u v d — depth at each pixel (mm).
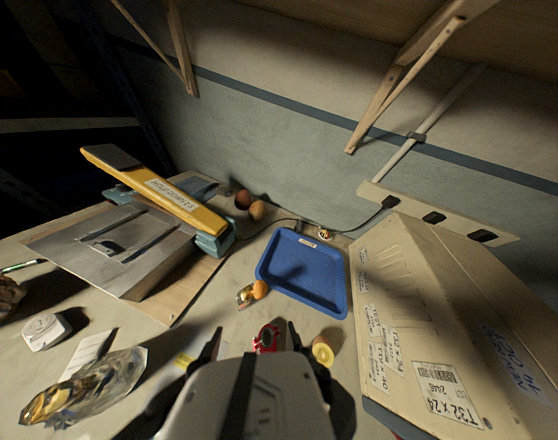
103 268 268
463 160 327
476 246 344
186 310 305
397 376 227
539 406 138
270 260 436
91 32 404
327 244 551
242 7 298
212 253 370
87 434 192
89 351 234
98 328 261
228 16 314
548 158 283
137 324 274
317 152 434
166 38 387
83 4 379
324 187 509
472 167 330
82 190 610
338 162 431
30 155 591
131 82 521
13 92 430
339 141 391
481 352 163
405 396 208
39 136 754
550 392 149
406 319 244
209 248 350
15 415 189
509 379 149
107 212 352
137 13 375
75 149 690
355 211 530
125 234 323
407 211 413
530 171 303
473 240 364
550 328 213
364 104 323
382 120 330
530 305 238
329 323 352
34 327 234
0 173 366
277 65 335
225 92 419
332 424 86
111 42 452
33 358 224
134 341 259
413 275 265
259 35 315
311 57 306
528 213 351
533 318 219
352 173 438
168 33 378
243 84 388
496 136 287
